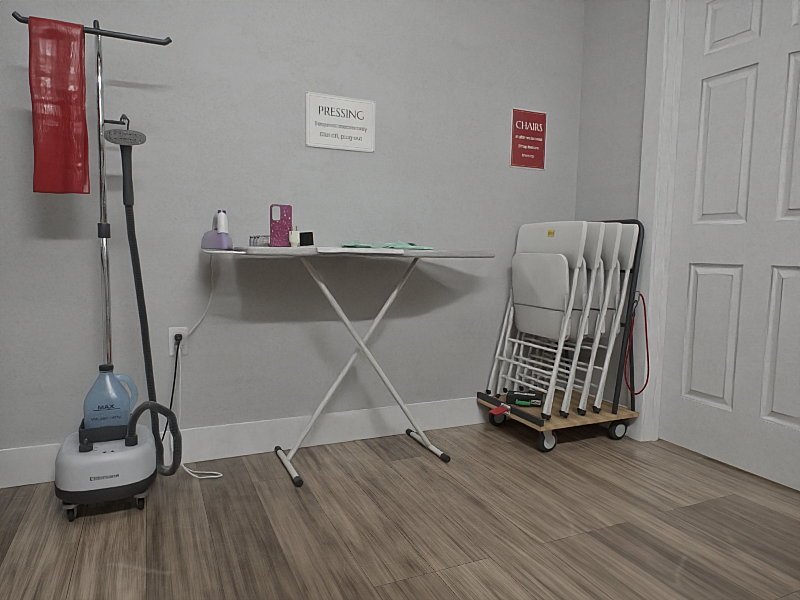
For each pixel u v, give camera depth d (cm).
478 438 257.6
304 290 236.9
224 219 193.1
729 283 226.6
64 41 172.9
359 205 243.9
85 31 176.0
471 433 264.6
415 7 246.5
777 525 179.4
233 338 226.2
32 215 193.4
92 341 204.8
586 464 228.3
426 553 158.9
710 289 234.4
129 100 202.7
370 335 230.9
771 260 211.0
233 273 223.8
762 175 213.4
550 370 298.2
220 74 215.0
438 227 261.5
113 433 183.3
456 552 159.7
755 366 217.4
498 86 268.3
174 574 146.4
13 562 150.5
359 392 252.1
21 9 186.8
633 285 250.1
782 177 207.6
